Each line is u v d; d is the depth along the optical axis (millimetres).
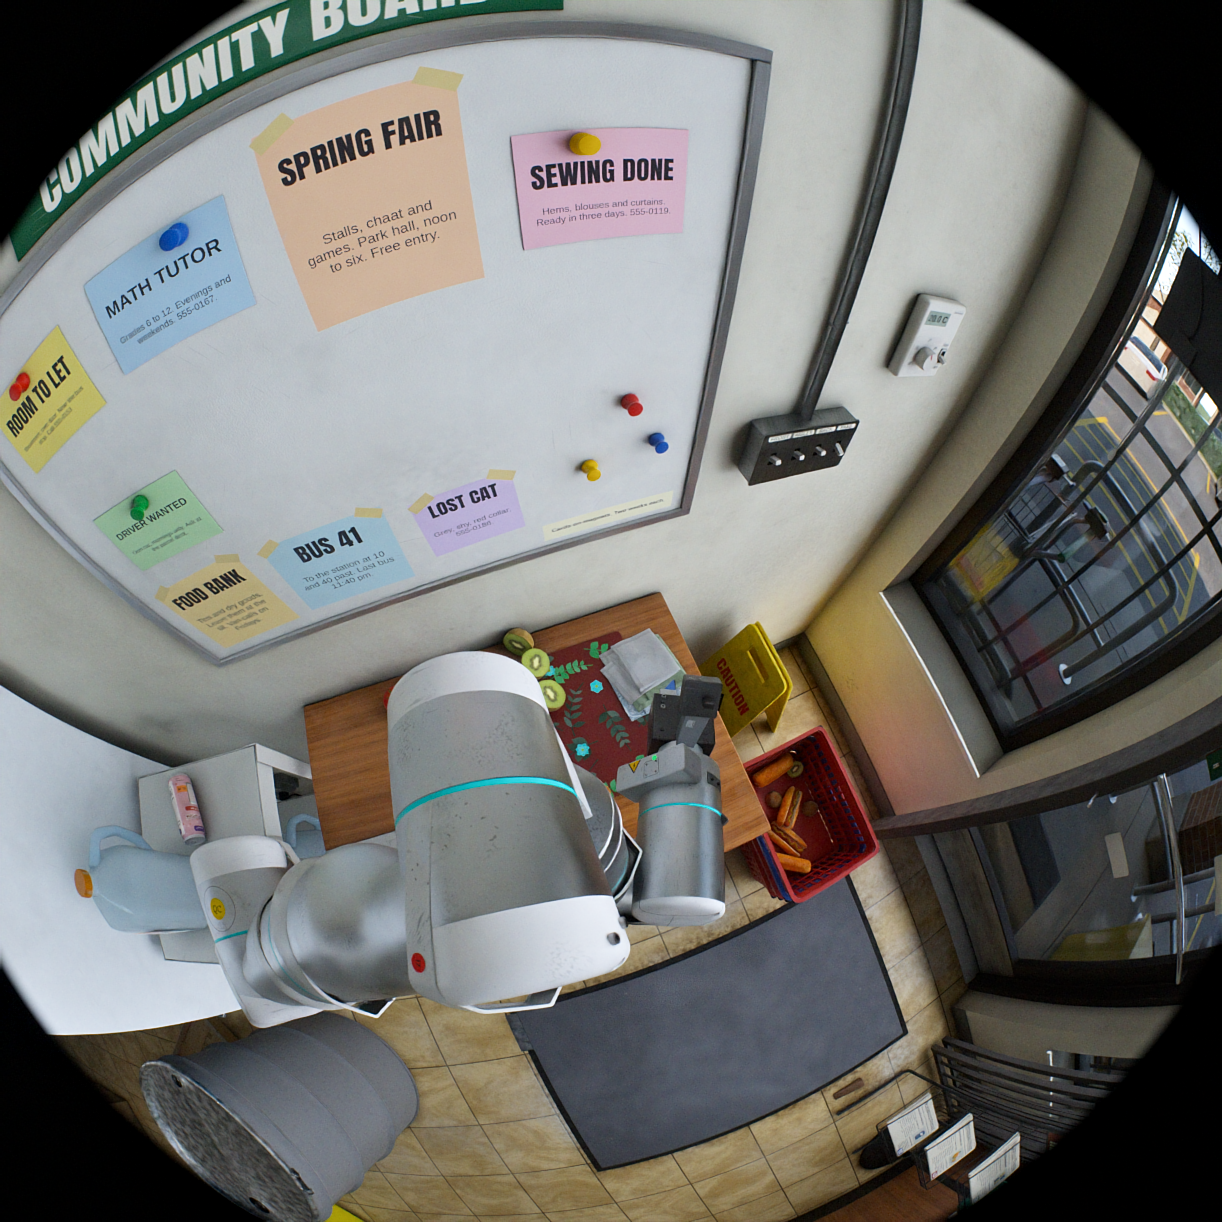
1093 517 879
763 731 1646
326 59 99
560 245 310
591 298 366
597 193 274
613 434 532
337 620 616
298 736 930
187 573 416
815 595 1398
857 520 1029
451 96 166
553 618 895
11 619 259
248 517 407
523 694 244
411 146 192
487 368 396
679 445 587
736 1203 586
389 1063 921
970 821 827
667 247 338
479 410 434
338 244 236
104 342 170
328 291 265
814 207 327
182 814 517
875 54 142
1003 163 234
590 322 390
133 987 287
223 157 123
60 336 128
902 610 1198
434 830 173
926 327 484
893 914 1259
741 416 592
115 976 261
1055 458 973
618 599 926
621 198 283
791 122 235
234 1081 397
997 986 877
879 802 1453
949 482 872
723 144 249
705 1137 833
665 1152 802
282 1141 298
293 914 185
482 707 220
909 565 1129
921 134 228
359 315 296
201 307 212
